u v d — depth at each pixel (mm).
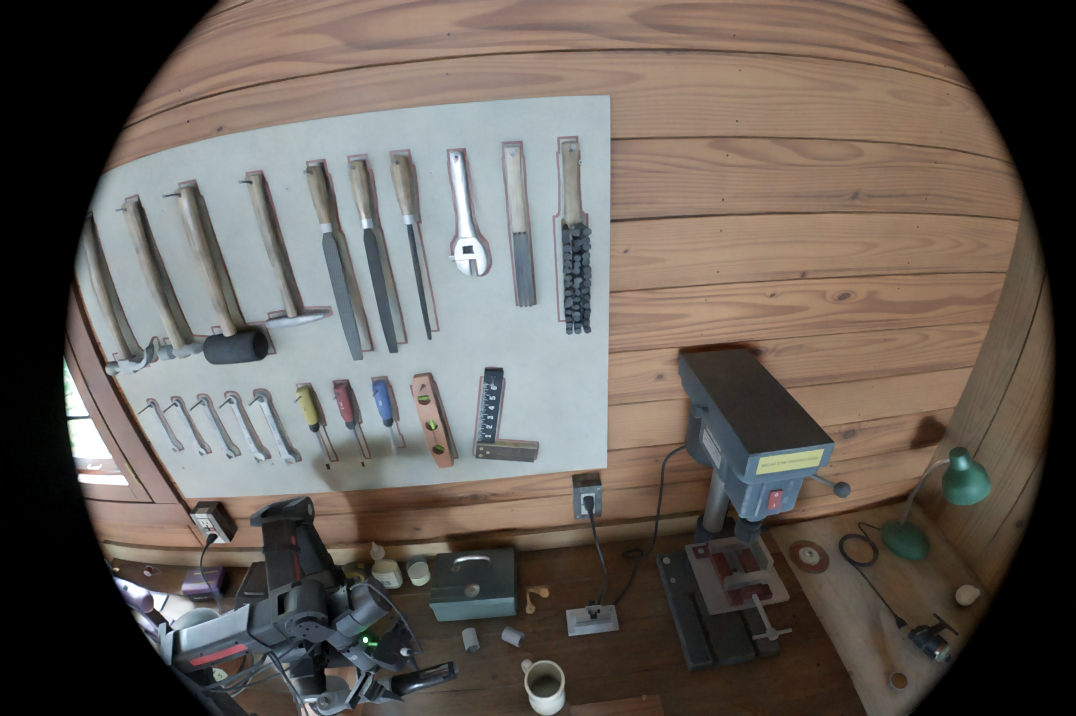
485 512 1123
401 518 1108
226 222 680
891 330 960
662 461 1090
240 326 775
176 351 745
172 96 592
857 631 947
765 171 758
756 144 733
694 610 975
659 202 771
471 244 730
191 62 571
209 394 839
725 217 795
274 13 562
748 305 891
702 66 664
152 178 624
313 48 598
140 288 713
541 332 841
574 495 1053
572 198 690
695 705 820
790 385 1008
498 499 1103
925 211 817
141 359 757
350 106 647
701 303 879
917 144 749
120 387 843
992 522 973
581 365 887
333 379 850
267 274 733
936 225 834
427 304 792
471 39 619
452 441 954
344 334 805
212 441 898
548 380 898
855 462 1173
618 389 967
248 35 571
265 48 586
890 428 1121
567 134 672
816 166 759
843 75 680
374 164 666
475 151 672
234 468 940
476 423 935
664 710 817
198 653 500
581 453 1007
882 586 1040
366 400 882
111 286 701
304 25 579
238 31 564
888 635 922
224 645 517
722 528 975
